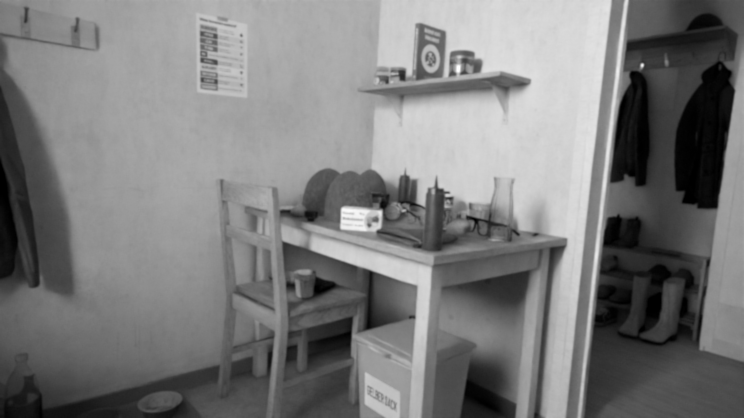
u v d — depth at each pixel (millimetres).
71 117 1621
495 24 1906
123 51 1697
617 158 3468
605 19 1572
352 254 1571
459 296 2089
